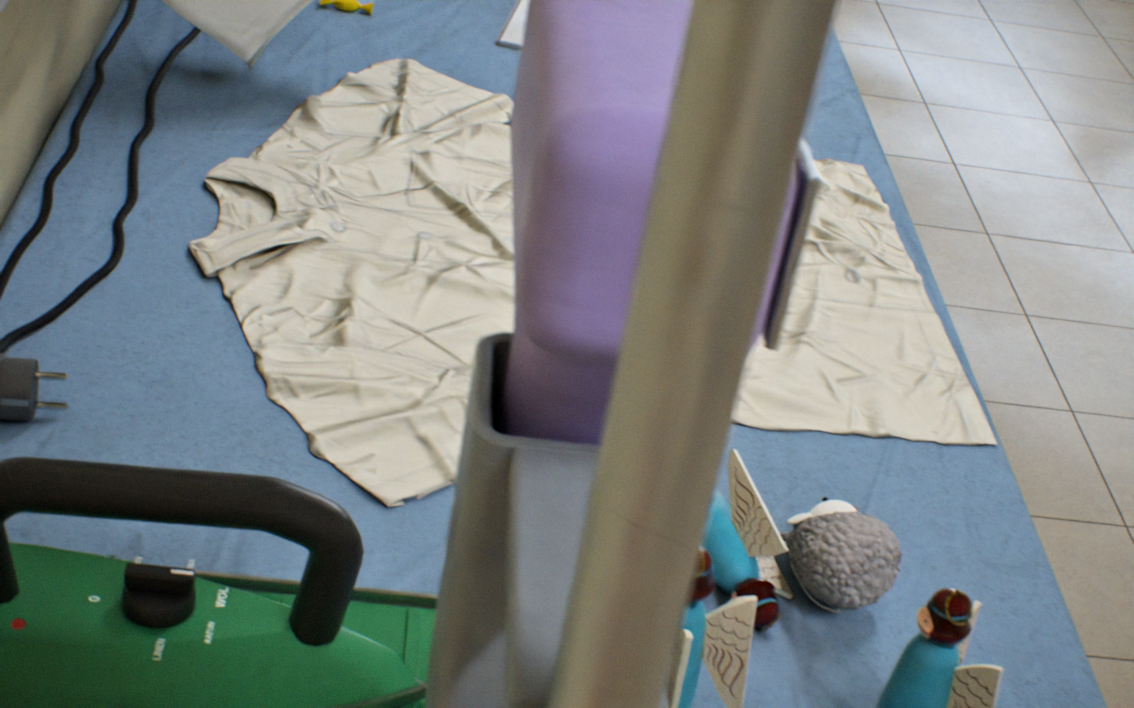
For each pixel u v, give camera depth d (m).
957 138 3.655
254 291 1.144
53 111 1.354
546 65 0.351
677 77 0.236
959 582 1.007
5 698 0.767
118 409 1.016
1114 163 3.682
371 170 1.317
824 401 1.144
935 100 3.816
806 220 0.333
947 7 4.358
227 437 1.011
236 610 0.813
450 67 1.512
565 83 0.335
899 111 3.728
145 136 1.303
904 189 3.396
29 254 1.144
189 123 1.341
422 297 1.173
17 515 0.922
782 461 1.083
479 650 0.415
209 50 1.461
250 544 0.934
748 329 0.252
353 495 0.984
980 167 3.547
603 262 0.328
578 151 0.318
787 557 1.001
